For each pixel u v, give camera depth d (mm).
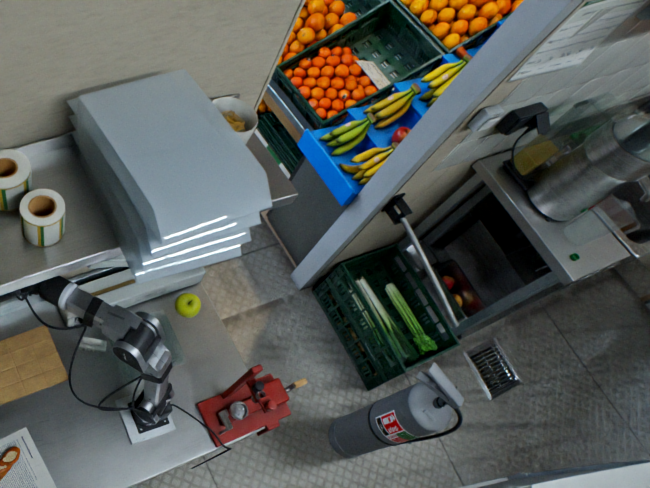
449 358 2328
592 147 1340
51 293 943
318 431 2197
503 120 1379
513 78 1166
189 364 1352
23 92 725
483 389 2276
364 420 1908
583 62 1229
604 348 2369
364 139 1840
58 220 740
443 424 1586
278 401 1260
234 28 733
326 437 2188
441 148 1438
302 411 2227
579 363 2336
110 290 1338
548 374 2311
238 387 1204
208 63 793
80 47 680
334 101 1892
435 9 1703
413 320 2164
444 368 2310
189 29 709
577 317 2431
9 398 1310
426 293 2102
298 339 2343
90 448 1276
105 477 1253
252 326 2359
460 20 1655
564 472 1820
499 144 1572
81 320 1333
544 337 2383
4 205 799
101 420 1299
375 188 1701
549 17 1000
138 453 1273
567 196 1449
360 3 1976
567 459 2159
